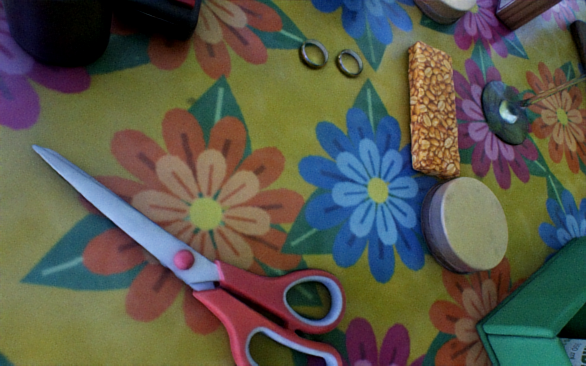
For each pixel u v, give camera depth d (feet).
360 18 1.144
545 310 0.962
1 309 0.615
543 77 1.528
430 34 1.274
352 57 1.091
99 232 0.703
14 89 0.698
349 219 0.954
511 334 0.963
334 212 0.939
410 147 1.106
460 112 1.245
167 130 0.804
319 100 1.002
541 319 0.930
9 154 0.670
